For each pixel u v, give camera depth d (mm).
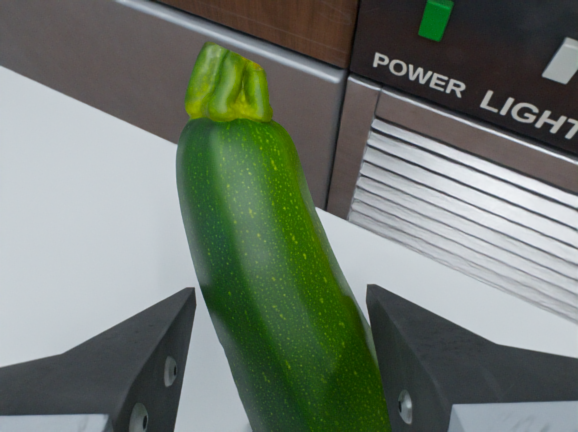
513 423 60
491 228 455
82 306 236
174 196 273
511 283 505
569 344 230
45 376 74
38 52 580
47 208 267
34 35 551
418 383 79
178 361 103
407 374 86
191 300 119
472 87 323
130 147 292
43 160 285
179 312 105
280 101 427
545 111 310
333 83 376
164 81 494
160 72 484
